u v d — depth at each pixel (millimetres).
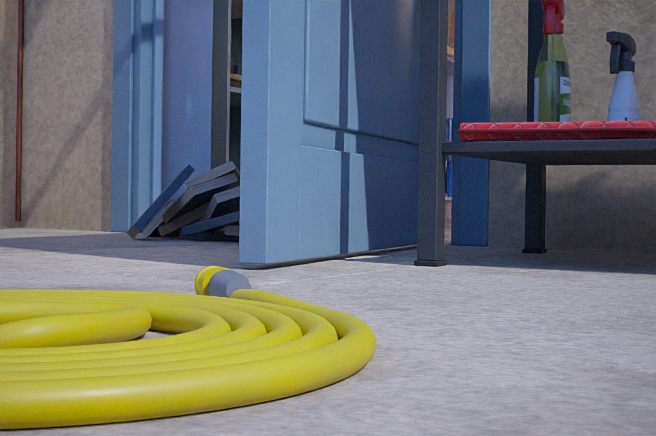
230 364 420
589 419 406
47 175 2637
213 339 497
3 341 505
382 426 390
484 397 450
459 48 2028
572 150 1272
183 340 503
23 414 365
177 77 2595
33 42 2663
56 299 679
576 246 1906
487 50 1984
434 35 1354
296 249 1320
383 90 1675
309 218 1362
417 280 1116
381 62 1662
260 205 1234
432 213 1358
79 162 2576
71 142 2591
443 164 1371
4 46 2722
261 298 721
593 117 1887
